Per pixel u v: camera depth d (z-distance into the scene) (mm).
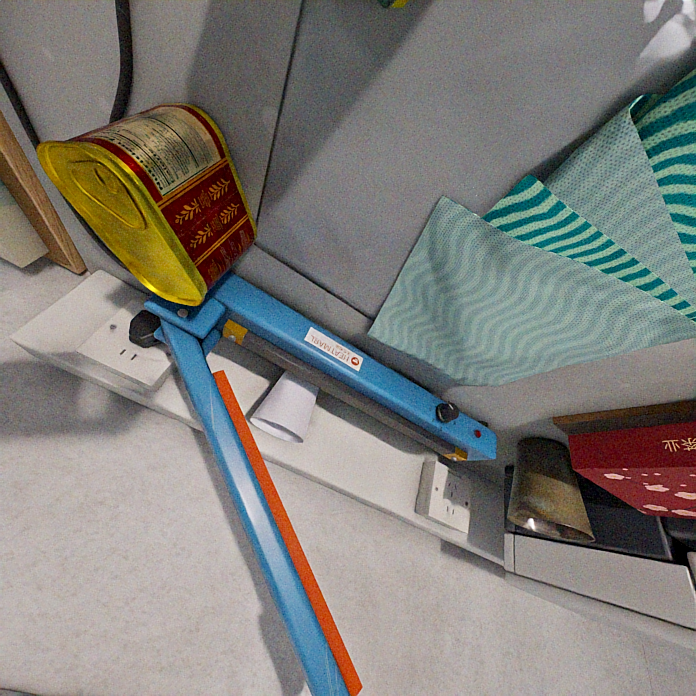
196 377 236
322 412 443
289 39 132
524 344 214
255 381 413
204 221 177
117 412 385
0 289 378
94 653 297
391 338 274
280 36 133
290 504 441
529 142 134
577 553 327
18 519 308
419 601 475
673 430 216
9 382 347
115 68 168
